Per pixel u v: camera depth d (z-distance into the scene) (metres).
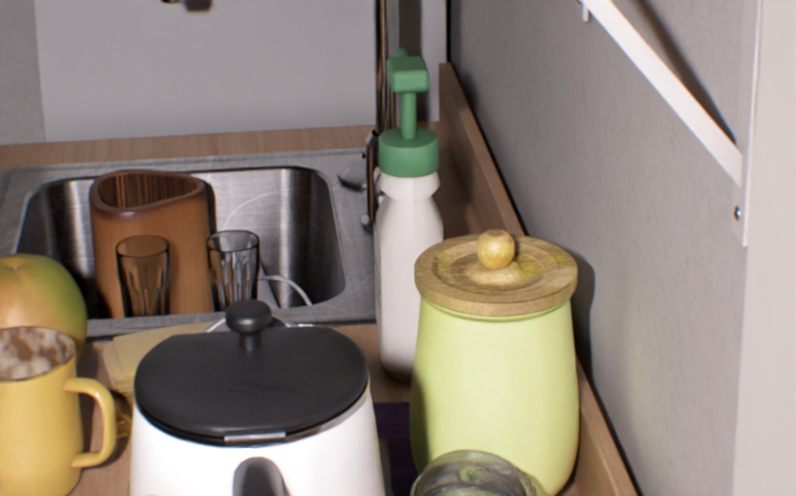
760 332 0.521
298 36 1.837
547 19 1.350
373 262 1.519
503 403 1.089
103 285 1.607
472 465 1.046
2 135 2.500
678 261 0.984
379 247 1.294
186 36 1.824
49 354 1.194
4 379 1.124
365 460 0.837
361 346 1.378
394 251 1.283
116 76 1.831
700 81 0.920
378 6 1.517
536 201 1.439
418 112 1.881
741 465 0.548
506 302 1.066
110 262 1.590
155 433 0.816
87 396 1.309
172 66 1.834
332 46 1.845
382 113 1.550
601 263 1.193
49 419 1.142
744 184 0.826
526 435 1.097
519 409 1.091
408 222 1.277
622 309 1.135
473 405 1.092
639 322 1.088
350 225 1.596
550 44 1.343
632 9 1.066
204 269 1.637
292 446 0.802
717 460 0.922
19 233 1.599
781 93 0.490
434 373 1.104
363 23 1.840
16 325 1.259
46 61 1.817
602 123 1.168
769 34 0.499
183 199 1.600
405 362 1.311
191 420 0.801
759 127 0.513
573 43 1.253
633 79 1.072
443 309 1.085
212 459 0.800
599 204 1.190
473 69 1.773
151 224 1.583
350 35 1.843
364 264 1.516
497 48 1.608
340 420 0.816
